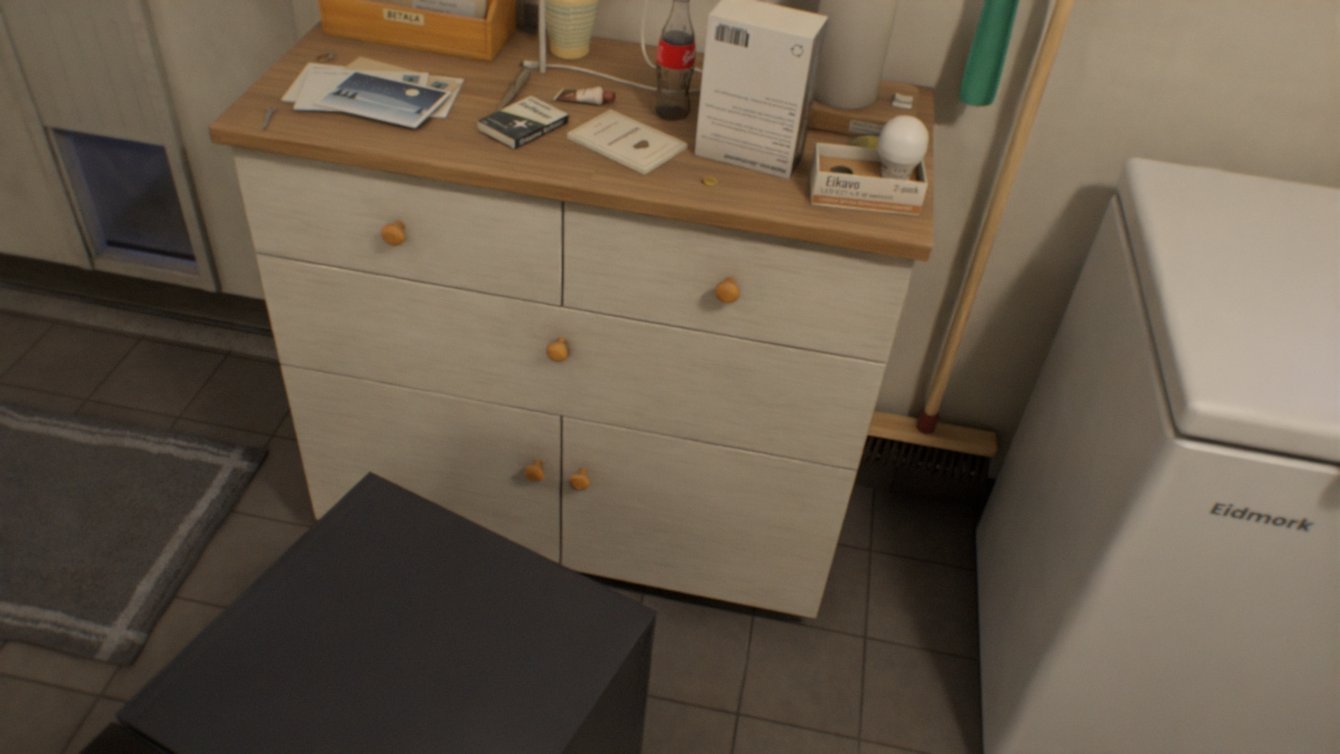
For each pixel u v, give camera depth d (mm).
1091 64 1529
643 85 1523
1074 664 1442
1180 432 1156
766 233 1312
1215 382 1151
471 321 1526
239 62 1922
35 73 2000
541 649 1226
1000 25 1471
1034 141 1620
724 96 1326
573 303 1469
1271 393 1144
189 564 1888
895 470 2111
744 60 1287
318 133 1370
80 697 1698
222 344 2330
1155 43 1493
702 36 1610
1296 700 1405
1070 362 1602
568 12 1512
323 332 1596
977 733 1764
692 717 1748
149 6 1882
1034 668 1506
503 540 1339
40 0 1895
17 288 2411
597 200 1327
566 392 1582
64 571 1858
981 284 1803
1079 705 1499
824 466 1583
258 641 1208
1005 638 1687
